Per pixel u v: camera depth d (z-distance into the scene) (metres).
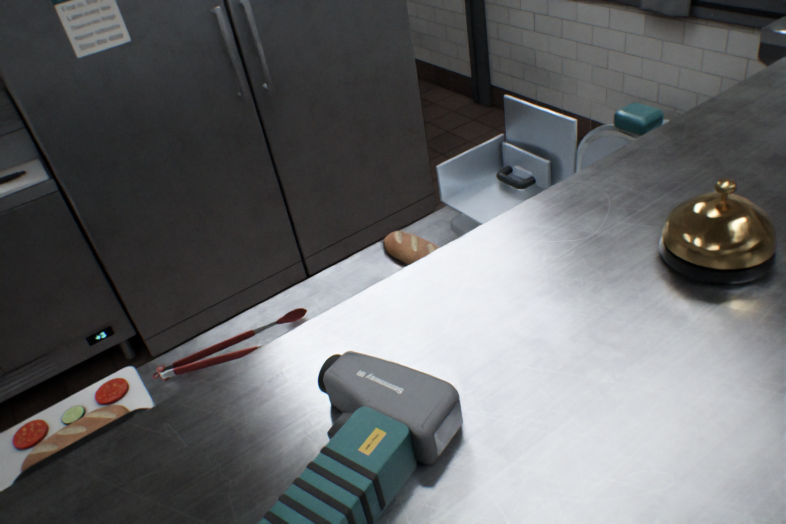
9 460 1.137
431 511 0.376
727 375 0.421
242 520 0.391
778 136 0.644
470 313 0.507
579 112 3.494
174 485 0.419
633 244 0.544
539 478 0.383
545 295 0.510
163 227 2.400
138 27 2.067
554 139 1.302
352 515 0.350
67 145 2.094
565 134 1.269
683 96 2.913
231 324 1.358
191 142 2.324
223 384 0.486
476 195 1.394
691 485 0.365
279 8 2.301
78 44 1.991
